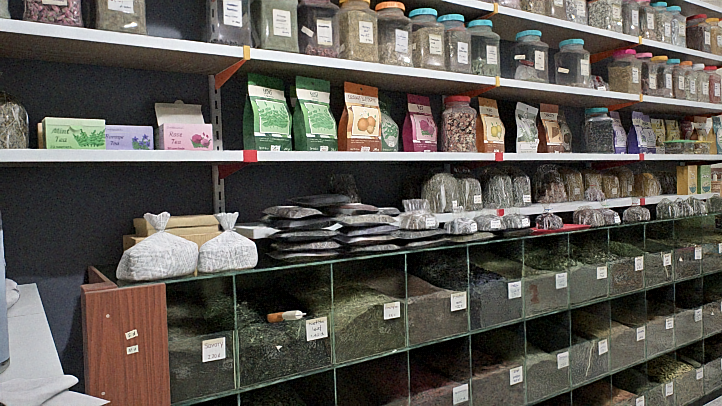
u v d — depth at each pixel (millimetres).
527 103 2645
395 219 1821
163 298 1247
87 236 1571
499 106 2534
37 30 1243
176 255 1302
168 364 1255
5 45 1320
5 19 1209
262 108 1611
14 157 1219
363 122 1815
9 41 1287
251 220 1852
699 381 2735
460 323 1811
